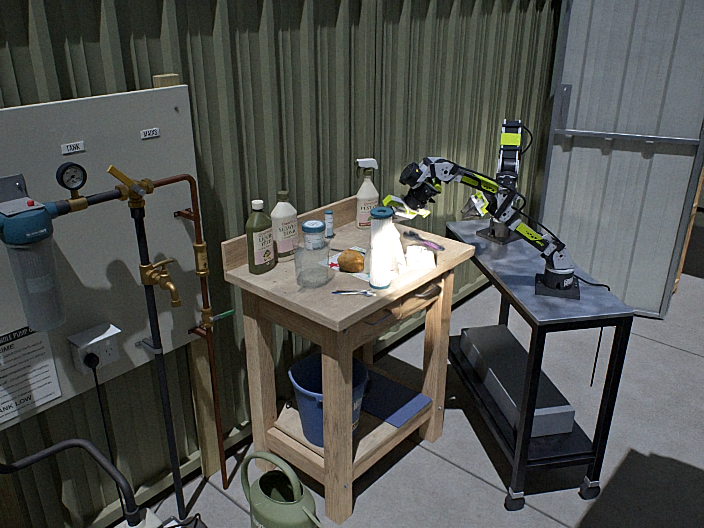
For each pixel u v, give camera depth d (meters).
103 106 1.671
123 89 1.765
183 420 2.316
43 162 1.592
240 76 2.086
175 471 2.119
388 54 2.632
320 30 2.305
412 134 2.918
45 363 1.745
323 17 2.298
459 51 3.023
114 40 1.708
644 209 3.346
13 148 1.529
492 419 2.402
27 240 1.485
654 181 3.275
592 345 3.280
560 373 3.045
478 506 2.272
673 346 3.276
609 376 2.088
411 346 3.269
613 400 2.116
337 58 2.403
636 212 3.380
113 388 2.017
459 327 3.450
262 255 2.033
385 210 1.880
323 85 2.392
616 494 2.325
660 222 3.342
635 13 3.022
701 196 5.119
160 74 1.866
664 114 3.138
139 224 1.754
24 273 1.549
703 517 2.227
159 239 1.918
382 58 2.610
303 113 2.347
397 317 2.125
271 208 2.350
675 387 2.941
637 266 3.474
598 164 3.348
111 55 1.714
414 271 2.078
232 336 2.391
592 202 3.436
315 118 2.373
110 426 2.057
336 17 2.343
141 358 1.989
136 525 1.719
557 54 3.499
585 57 3.173
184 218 1.967
